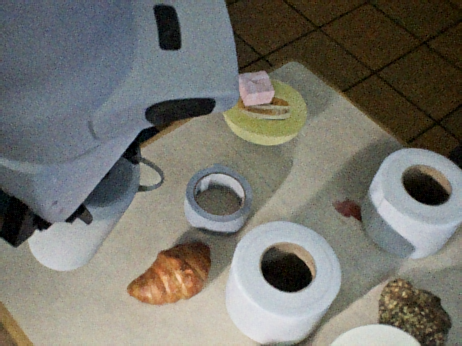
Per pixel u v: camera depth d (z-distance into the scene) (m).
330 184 1.102
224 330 0.915
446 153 2.191
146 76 0.254
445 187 1.008
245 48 2.392
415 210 0.958
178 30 0.265
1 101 0.215
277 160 1.120
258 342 0.910
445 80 2.420
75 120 0.241
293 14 2.550
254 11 2.532
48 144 0.252
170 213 1.025
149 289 0.907
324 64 2.392
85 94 0.229
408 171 1.017
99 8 0.193
